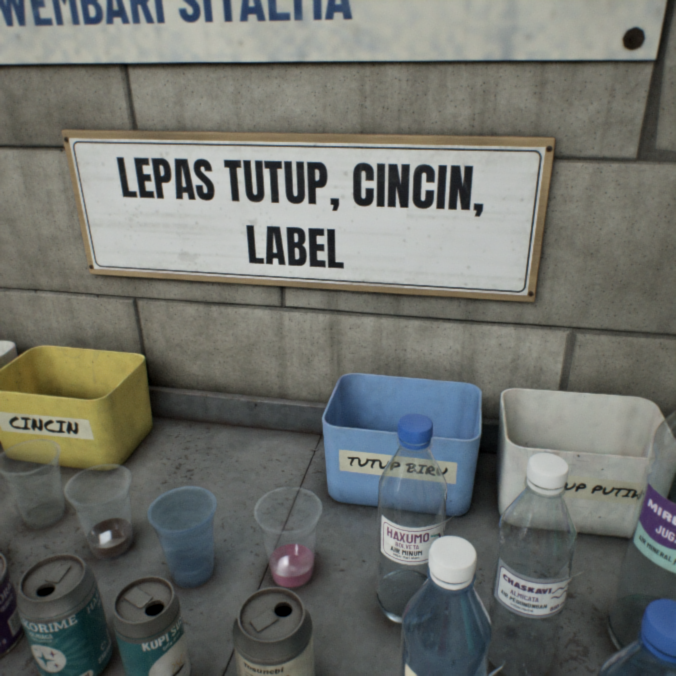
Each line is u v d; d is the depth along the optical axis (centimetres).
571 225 75.5
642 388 82.7
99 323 96.1
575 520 74.0
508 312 81.9
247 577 69.9
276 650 49.3
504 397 81.8
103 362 94.5
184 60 75.6
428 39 69.4
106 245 88.5
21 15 77.2
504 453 73.4
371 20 69.7
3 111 84.1
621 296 78.0
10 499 82.1
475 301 82.2
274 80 75.3
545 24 66.5
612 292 78.0
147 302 92.9
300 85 75.0
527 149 71.8
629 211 73.5
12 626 61.6
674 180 71.1
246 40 73.2
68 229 90.0
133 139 80.9
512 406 83.2
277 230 82.3
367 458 76.0
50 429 84.7
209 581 69.4
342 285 83.9
